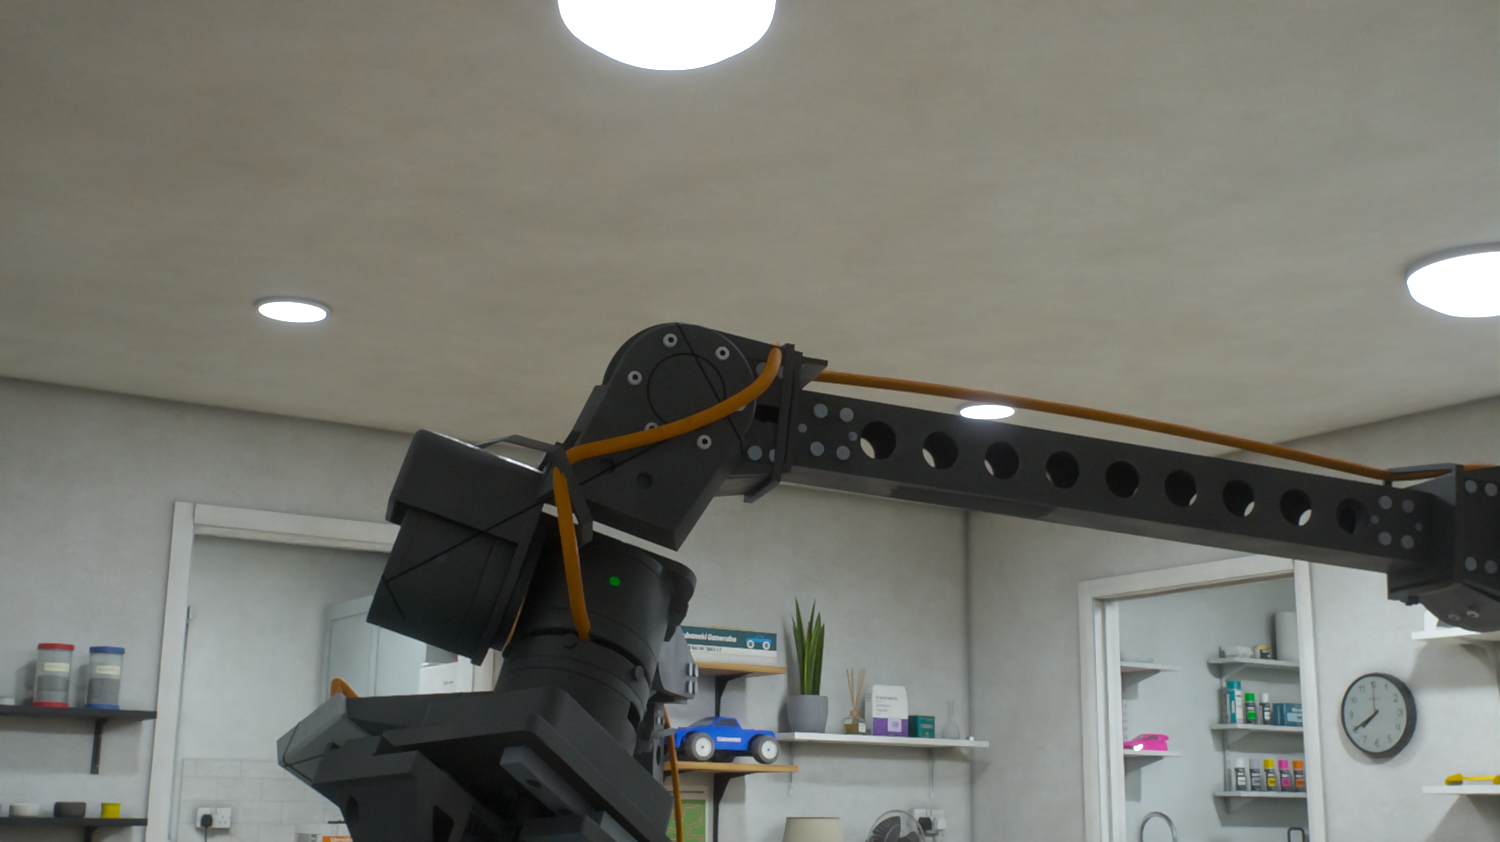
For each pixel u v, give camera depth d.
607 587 0.659
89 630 5.067
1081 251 3.838
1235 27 2.755
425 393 5.192
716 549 6.322
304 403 5.336
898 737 6.375
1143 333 4.471
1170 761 7.400
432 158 3.342
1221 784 7.546
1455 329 4.402
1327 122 3.121
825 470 0.700
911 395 5.147
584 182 3.458
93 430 5.176
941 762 6.717
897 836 6.259
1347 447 5.494
